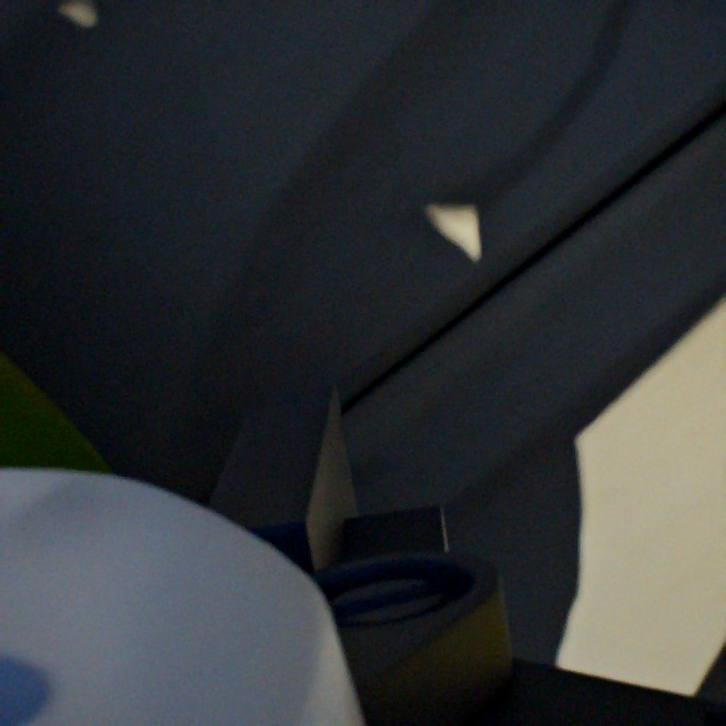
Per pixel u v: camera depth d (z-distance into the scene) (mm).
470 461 159
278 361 163
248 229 162
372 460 162
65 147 167
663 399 153
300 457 98
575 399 155
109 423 170
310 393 117
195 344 166
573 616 158
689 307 151
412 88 156
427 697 70
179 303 166
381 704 67
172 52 162
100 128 166
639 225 152
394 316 159
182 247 165
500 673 76
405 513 110
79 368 170
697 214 150
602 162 152
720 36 147
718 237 150
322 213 160
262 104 160
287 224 161
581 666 159
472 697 73
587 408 155
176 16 162
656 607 156
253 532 84
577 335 155
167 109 163
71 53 165
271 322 163
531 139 153
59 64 166
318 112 159
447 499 160
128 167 165
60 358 170
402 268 159
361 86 157
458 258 157
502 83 153
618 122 151
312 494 89
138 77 164
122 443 169
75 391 170
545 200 154
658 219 151
